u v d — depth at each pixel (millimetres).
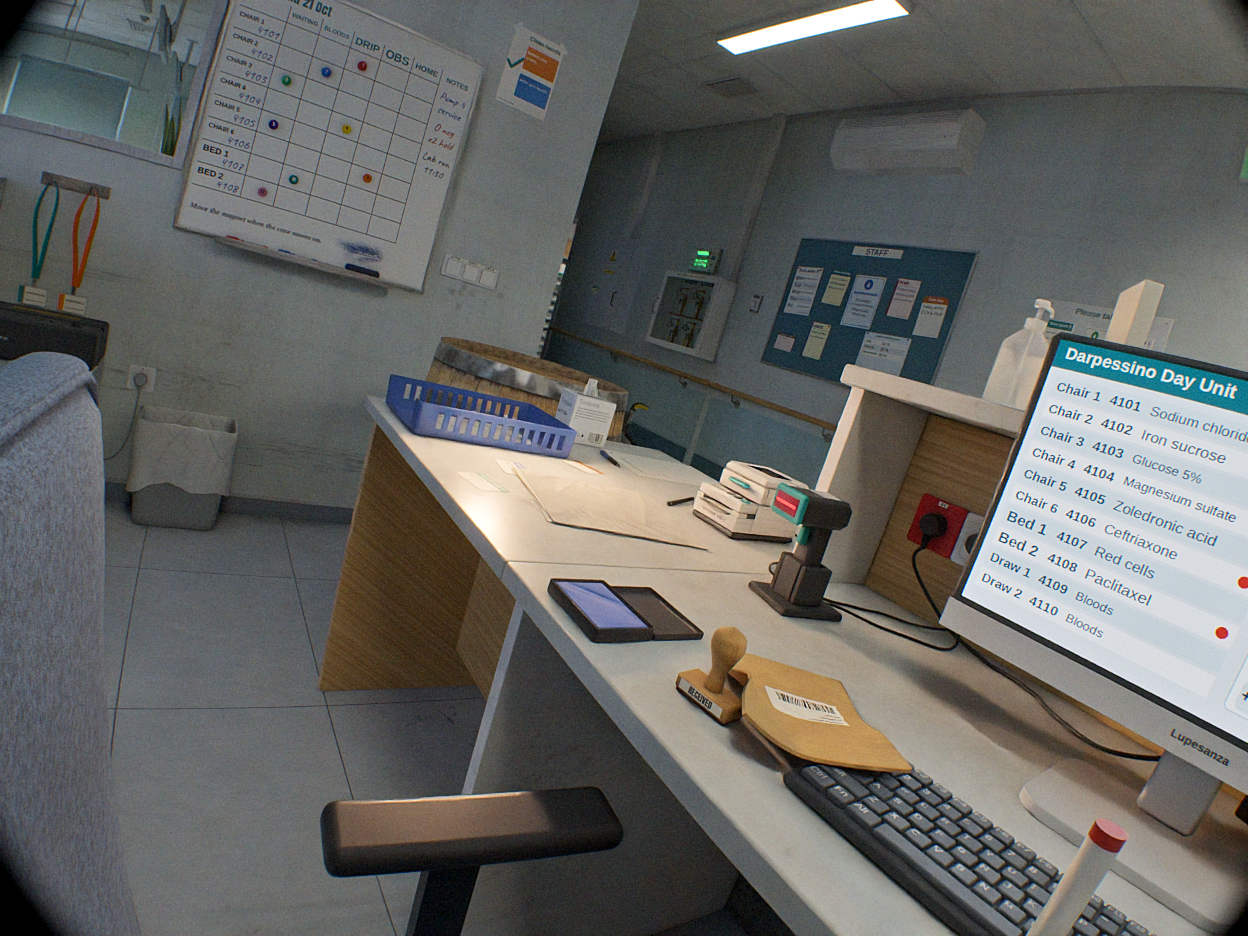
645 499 1249
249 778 1217
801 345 3965
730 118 4720
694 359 4781
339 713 1503
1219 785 516
